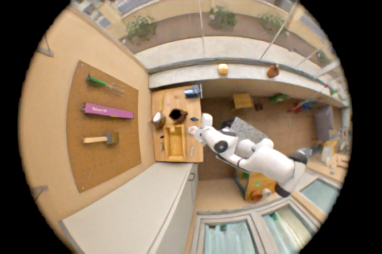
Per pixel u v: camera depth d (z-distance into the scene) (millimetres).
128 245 125
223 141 427
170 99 1008
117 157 526
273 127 1545
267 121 1577
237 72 810
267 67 735
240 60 797
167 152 914
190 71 898
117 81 537
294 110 1317
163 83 950
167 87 1223
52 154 133
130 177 630
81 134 298
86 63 276
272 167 253
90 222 144
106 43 373
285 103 1466
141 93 865
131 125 697
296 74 630
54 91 141
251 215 689
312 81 534
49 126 131
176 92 997
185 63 906
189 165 932
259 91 1325
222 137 444
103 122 443
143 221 259
